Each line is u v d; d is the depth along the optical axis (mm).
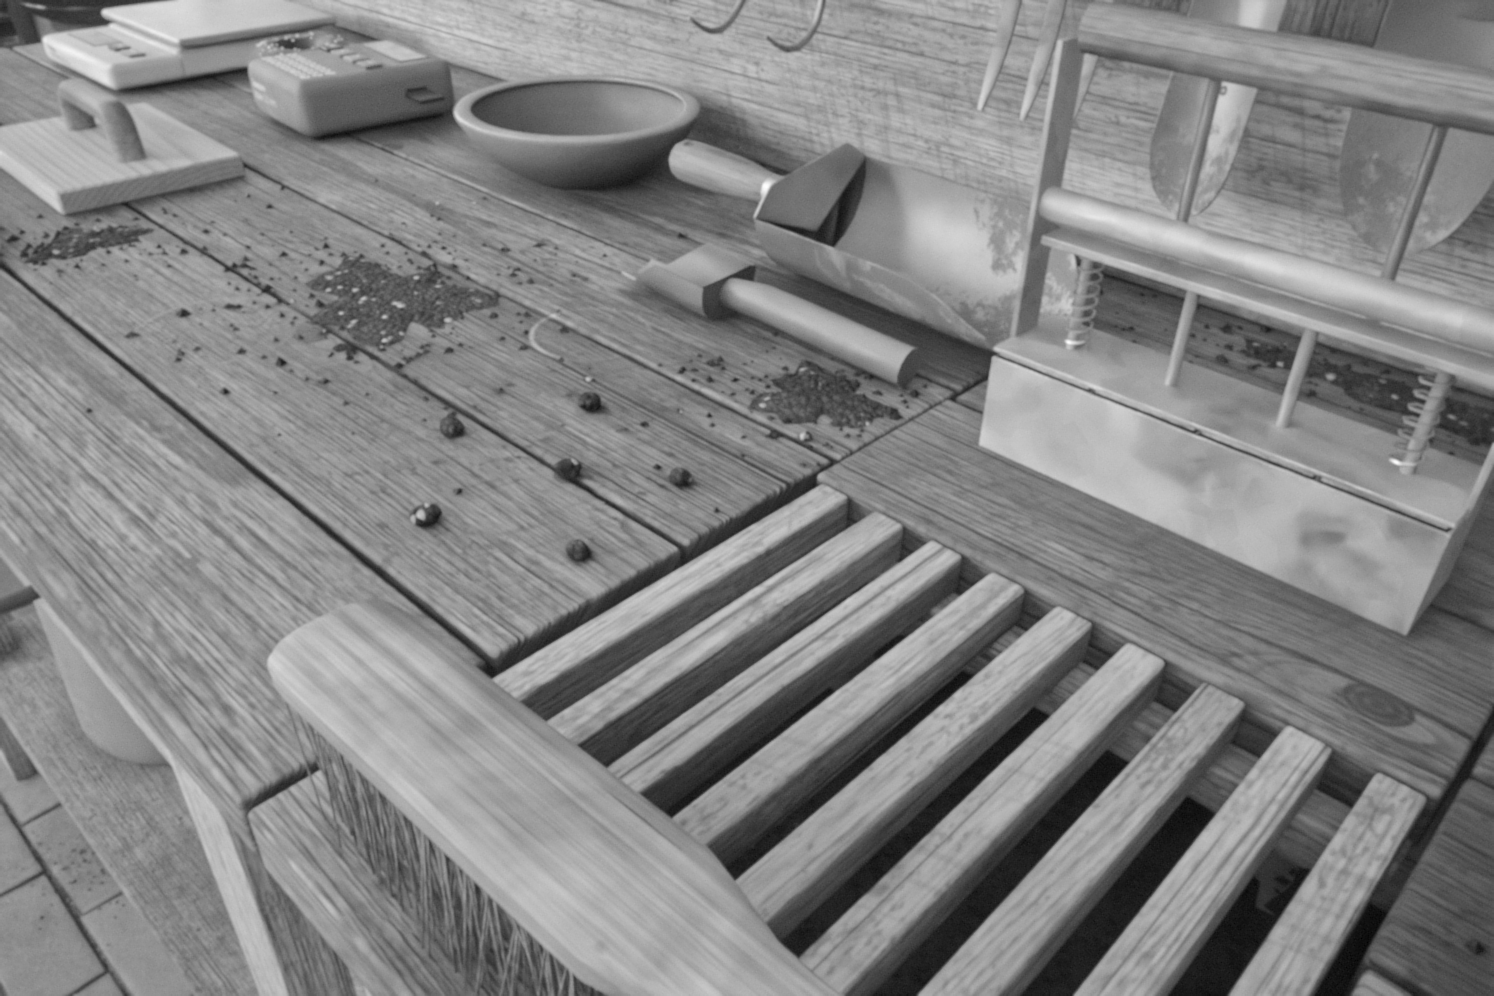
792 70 910
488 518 535
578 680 461
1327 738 430
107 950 1323
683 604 494
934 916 375
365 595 487
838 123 899
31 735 1327
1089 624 484
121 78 1103
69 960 1310
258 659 452
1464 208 573
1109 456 546
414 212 865
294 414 611
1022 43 764
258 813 389
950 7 791
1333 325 468
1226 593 500
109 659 460
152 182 876
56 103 1083
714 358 676
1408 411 638
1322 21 662
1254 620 485
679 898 275
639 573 505
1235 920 537
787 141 944
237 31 1157
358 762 321
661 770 411
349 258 787
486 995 335
